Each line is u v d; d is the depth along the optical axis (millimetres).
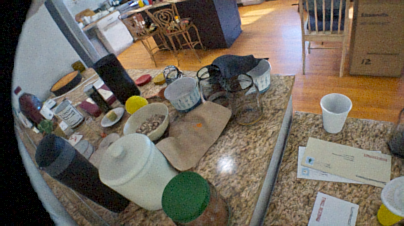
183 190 290
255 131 501
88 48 1428
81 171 329
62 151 302
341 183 478
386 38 1446
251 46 2822
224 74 552
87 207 437
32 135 837
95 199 364
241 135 504
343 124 576
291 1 3888
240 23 3285
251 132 502
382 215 355
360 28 1495
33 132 858
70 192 459
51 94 1188
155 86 831
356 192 449
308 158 556
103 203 379
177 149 503
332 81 1822
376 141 531
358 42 1580
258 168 422
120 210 414
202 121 562
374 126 569
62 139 320
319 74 1951
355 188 457
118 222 401
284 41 2669
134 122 602
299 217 448
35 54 1066
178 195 286
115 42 4197
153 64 3318
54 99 1097
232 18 3035
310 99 1730
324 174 508
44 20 1085
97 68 657
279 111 531
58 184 433
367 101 1527
